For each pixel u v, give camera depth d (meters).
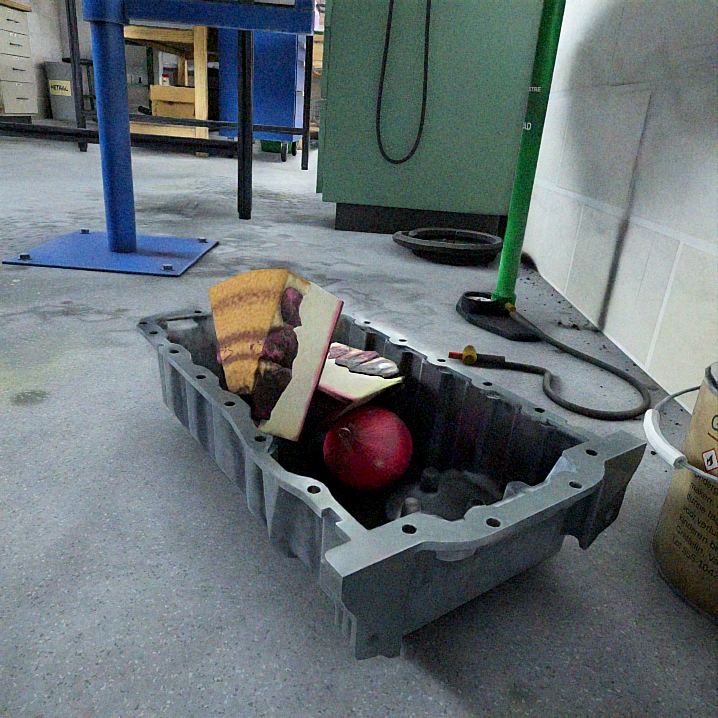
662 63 0.924
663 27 0.929
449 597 0.402
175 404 0.577
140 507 0.519
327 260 1.420
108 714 0.344
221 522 0.508
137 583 0.438
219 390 0.473
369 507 0.536
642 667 0.404
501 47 1.595
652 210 0.922
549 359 0.927
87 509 0.511
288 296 0.486
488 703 0.370
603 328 1.068
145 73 6.790
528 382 0.838
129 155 1.259
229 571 0.456
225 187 2.474
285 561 0.471
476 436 0.527
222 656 0.386
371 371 0.563
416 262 1.473
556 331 1.058
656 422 0.478
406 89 1.634
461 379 0.543
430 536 0.328
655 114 0.936
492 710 0.365
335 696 0.366
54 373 0.747
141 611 0.414
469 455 0.537
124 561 0.457
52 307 0.970
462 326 1.043
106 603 0.419
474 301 1.061
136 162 3.100
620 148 1.053
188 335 0.635
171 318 0.622
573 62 1.326
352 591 0.303
